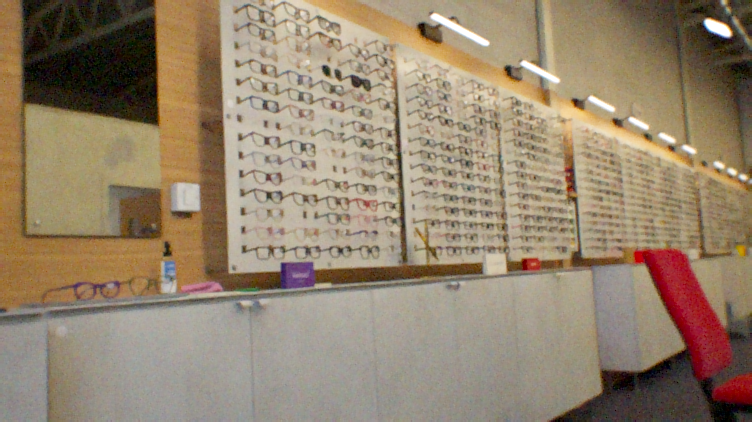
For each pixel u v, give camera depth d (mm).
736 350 7166
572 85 5475
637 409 4594
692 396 4936
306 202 2521
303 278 2274
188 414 1787
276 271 2533
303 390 2146
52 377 1508
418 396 2668
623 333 5203
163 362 1741
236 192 2245
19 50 1833
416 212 3132
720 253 9890
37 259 1816
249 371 1972
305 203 2516
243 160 2284
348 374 2334
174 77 2239
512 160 4053
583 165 5077
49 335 1511
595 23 6132
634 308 5167
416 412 2646
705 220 8579
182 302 1830
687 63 9371
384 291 2552
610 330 5258
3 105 1785
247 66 2343
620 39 6753
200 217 2269
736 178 11906
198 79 2320
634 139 6754
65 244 1882
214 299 1919
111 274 1986
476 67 4060
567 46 5466
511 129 3979
